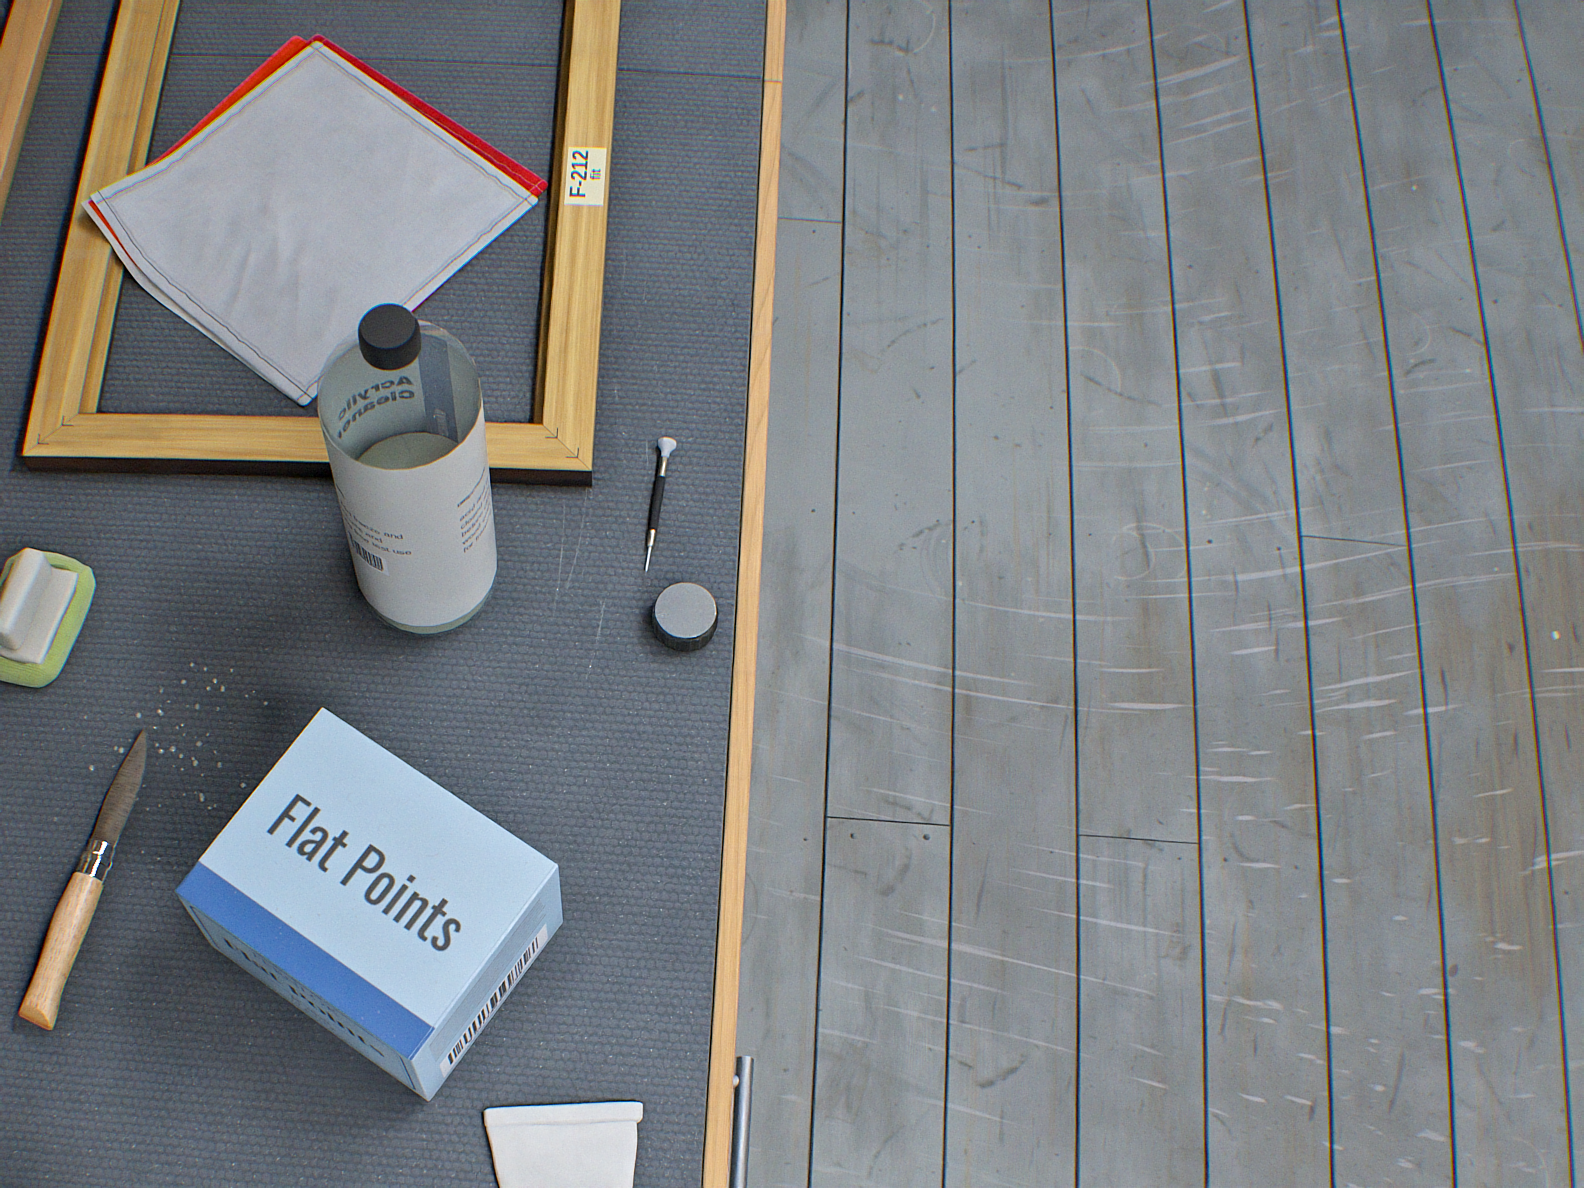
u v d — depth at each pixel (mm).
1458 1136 1973
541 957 1109
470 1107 1080
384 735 1156
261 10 1352
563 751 1152
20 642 1151
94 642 1178
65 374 1222
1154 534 2215
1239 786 2108
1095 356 2298
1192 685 2151
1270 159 2406
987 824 2094
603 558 1195
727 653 1173
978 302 2324
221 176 1294
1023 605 2183
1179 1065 2002
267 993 1103
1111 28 2481
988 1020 2020
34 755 1153
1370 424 2268
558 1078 1085
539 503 1209
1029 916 2058
